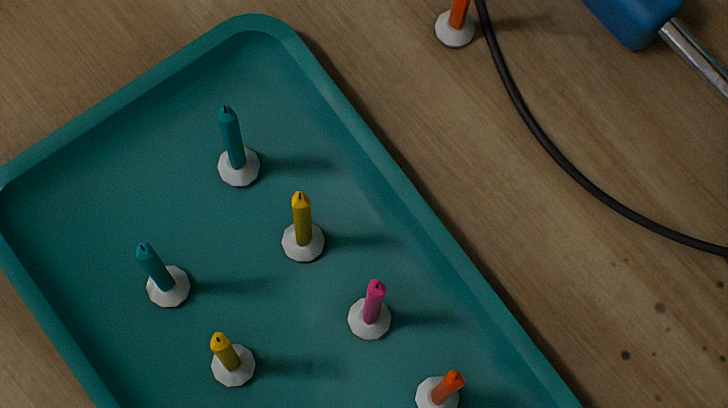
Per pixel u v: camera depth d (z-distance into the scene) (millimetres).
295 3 469
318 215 448
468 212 452
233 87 458
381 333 433
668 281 448
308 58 449
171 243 444
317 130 453
